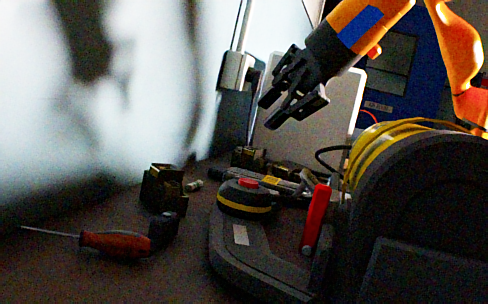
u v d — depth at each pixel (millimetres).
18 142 402
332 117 1119
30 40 381
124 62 568
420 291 316
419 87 3765
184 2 705
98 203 567
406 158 327
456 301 311
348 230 599
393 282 320
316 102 584
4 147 383
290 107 608
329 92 1115
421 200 331
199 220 599
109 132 577
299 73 610
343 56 574
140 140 680
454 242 329
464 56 895
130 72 592
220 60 983
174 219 498
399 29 3742
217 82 1004
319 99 579
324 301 391
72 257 399
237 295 408
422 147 324
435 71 3724
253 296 413
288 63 671
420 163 325
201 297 388
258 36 1288
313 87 611
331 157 1130
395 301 321
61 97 453
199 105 921
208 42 873
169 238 492
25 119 404
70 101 472
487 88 3878
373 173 339
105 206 562
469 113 1057
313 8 2447
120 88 576
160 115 733
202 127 980
